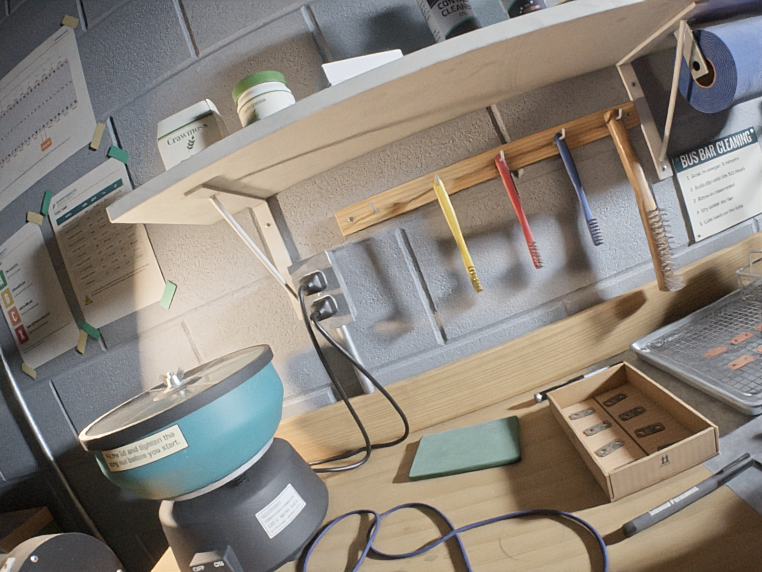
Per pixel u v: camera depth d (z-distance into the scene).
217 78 0.561
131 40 0.560
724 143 0.506
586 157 0.540
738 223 0.531
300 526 0.401
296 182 0.562
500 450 0.448
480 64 0.356
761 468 0.243
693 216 0.530
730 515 0.224
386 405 0.597
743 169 0.509
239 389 0.382
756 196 0.513
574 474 0.362
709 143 0.509
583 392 0.476
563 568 0.261
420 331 0.597
